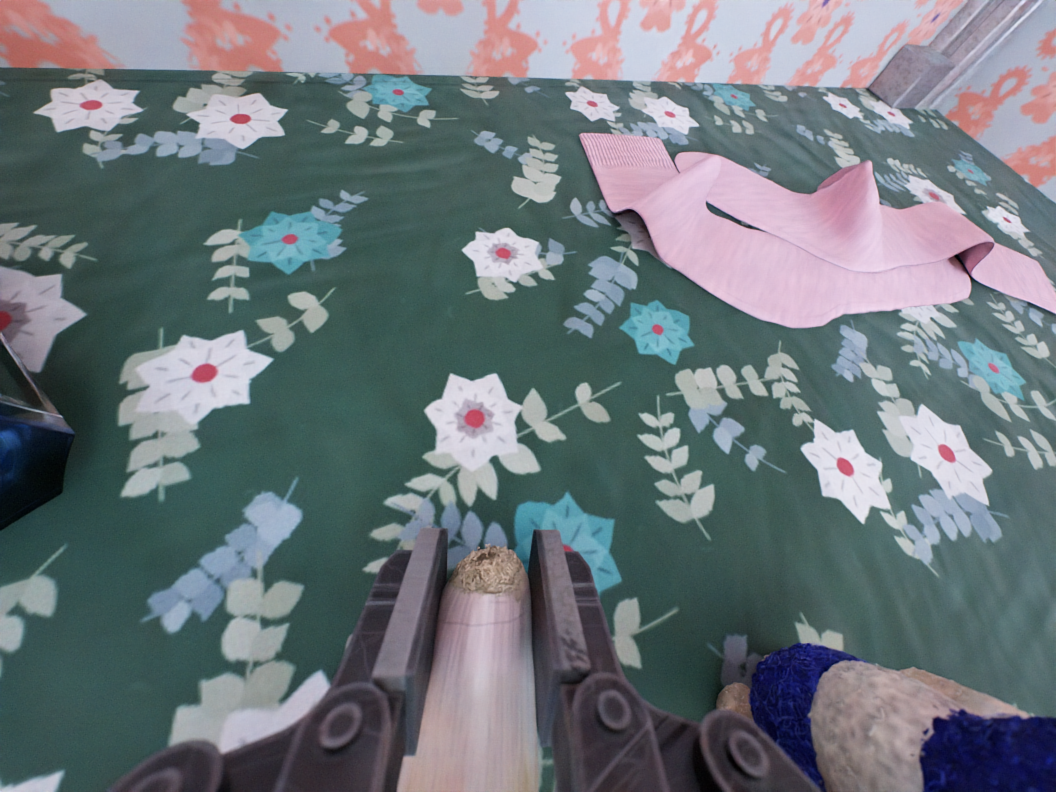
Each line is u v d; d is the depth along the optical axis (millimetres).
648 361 151
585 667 59
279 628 91
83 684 81
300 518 103
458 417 125
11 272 119
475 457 120
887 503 141
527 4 205
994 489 154
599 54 242
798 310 179
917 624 121
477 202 175
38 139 145
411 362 131
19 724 76
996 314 214
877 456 150
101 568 90
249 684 86
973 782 50
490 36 212
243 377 118
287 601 94
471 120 205
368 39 195
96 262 126
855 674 73
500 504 115
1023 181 318
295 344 126
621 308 161
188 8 164
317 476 109
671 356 154
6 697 78
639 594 110
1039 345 208
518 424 128
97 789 74
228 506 101
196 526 98
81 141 149
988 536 143
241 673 86
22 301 116
